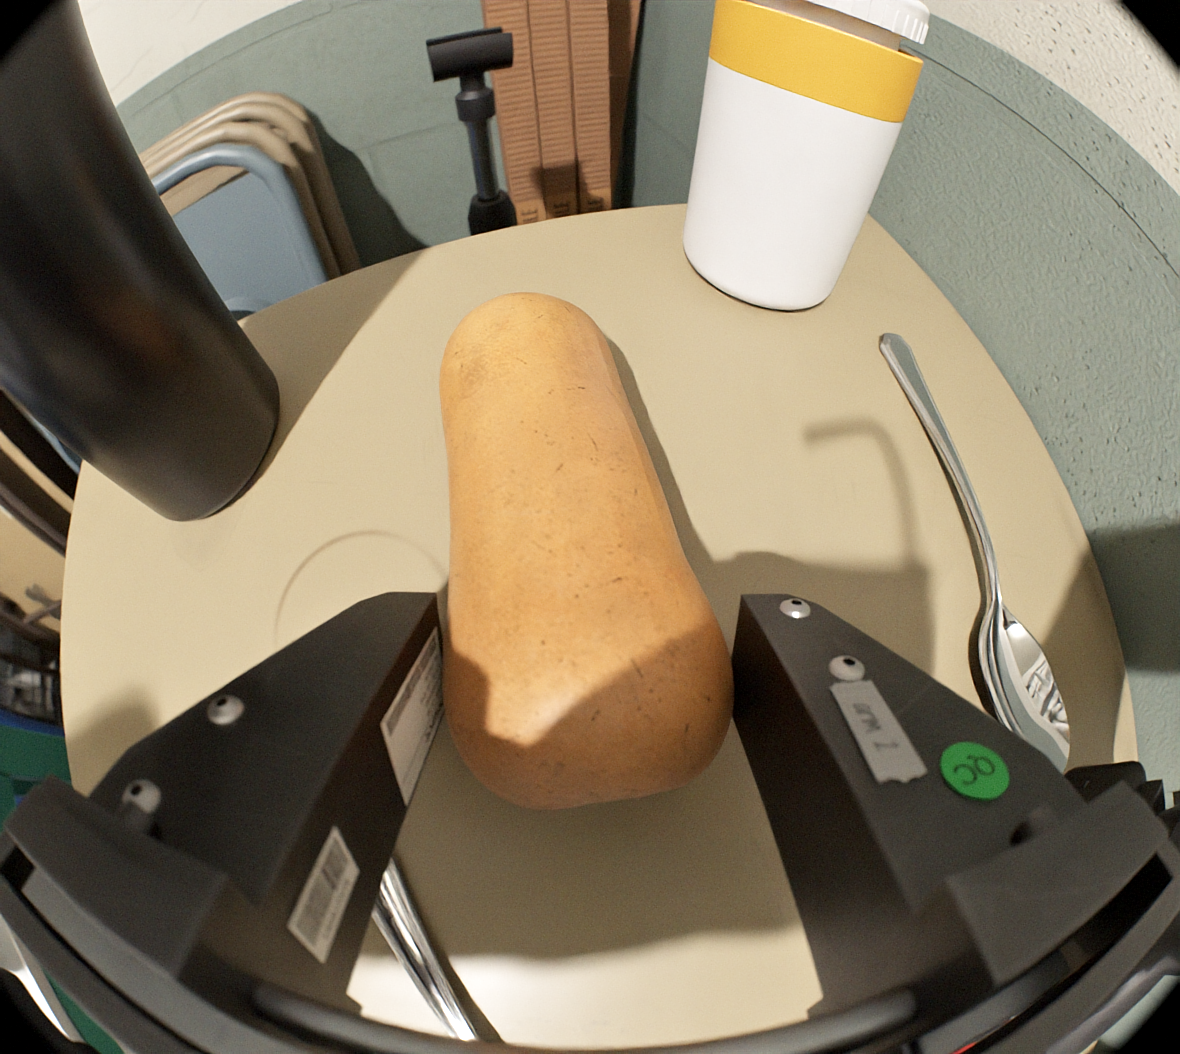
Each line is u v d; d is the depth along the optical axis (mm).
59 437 78
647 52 354
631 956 95
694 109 342
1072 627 125
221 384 118
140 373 86
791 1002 84
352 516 145
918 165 168
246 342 133
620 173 569
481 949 96
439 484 149
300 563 139
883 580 136
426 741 82
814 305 182
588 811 113
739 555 140
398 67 337
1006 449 156
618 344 170
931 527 143
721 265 165
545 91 327
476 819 112
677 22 278
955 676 123
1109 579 130
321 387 165
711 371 165
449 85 382
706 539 142
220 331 113
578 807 114
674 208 208
